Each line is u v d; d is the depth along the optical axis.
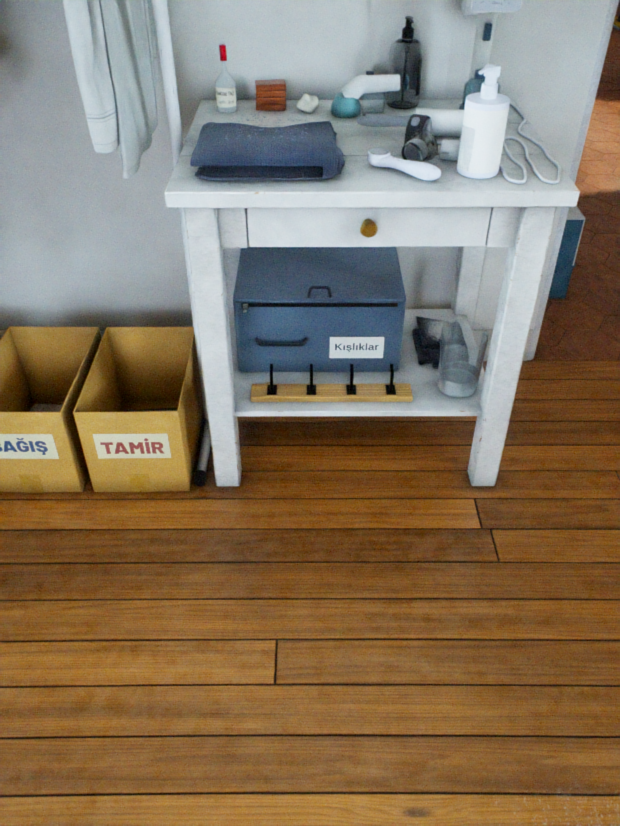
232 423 1.671
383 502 1.758
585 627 1.486
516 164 1.406
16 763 1.275
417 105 1.702
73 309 2.115
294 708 1.349
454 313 2.012
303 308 1.684
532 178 1.350
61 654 1.439
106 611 1.516
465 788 1.240
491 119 1.281
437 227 1.395
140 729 1.320
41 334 1.923
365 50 1.689
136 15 1.466
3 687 1.389
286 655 1.435
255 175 1.353
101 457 1.714
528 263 1.419
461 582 1.573
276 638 1.466
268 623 1.492
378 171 1.382
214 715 1.339
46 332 1.919
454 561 1.619
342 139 1.522
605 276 2.639
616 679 1.397
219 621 1.496
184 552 1.638
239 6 1.634
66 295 2.087
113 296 2.088
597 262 2.724
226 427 1.678
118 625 1.490
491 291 2.079
